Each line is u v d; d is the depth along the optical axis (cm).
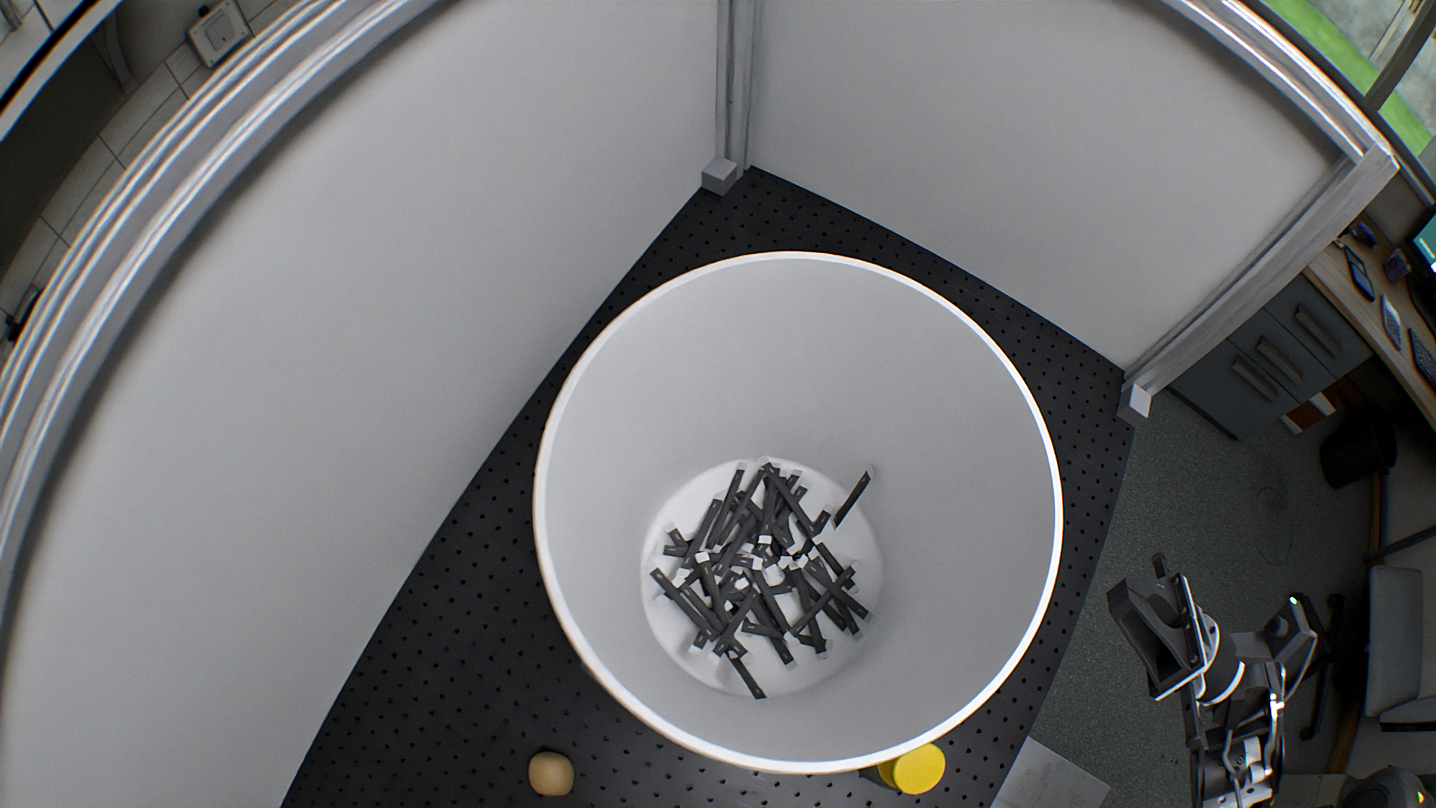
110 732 23.9
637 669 37.3
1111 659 128.2
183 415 27.4
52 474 17.7
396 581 62.1
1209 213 48.2
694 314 40.7
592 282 72.2
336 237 34.1
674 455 59.3
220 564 34.7
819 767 27.2
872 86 63.6
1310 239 37.8
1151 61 39.8
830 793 56.9
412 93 33.0
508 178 47.8
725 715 41.3
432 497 62.2
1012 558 36.3
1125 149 50.0
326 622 51.6
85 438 19.9
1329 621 126.8
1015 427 36.6
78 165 42.6
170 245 19.2
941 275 80.7
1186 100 40.3
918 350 42.1
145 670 28.0
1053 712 124.0
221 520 33.7
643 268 79.8
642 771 57.5
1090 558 66.9
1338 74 84.6
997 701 60.3
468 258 48.9
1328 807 21.7
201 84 58.2
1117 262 62.8
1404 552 112.7
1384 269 92.0
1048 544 32.1
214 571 34.2
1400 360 80.8
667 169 73.4
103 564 22.9
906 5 51.5
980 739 58.8
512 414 70.6
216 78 19.2
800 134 76.7
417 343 48.2
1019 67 50.3
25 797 12.5
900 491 57.0
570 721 59.3
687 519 67.2
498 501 68.0
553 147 50.9
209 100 18.7
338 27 21.6
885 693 41.3
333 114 28.2
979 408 40.0
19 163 30.8
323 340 37.5
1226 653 30.4
